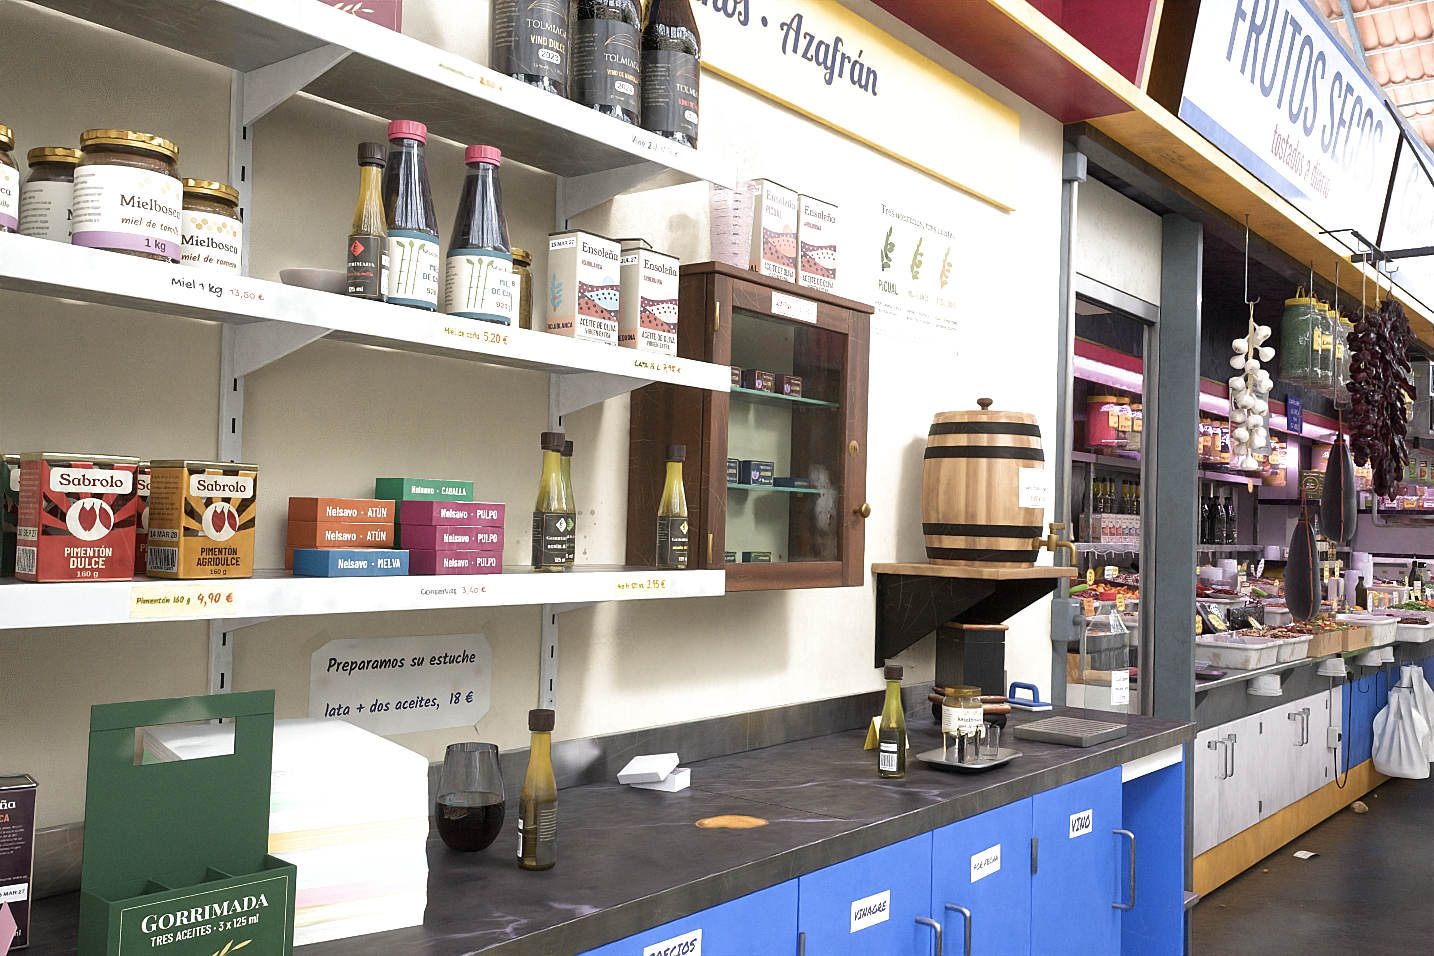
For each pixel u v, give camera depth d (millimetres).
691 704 2198
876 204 2668
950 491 2618
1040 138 3300
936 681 2753
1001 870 2085
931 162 2809
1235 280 5436
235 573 1298
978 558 2598
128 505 1205
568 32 1669
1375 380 4674
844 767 2169
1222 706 4751
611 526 2040
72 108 1381
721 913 1507
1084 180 3414
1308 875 5023
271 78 1485
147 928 1047
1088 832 2365
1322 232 4636
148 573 1275
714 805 1850
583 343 1638
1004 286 3142
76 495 1227
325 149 1625
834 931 1697
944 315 2901
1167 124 3421
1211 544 7903
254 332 1486
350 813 1242
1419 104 20831
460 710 1796
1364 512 10120
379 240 1413
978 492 2589
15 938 1190
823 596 2518
